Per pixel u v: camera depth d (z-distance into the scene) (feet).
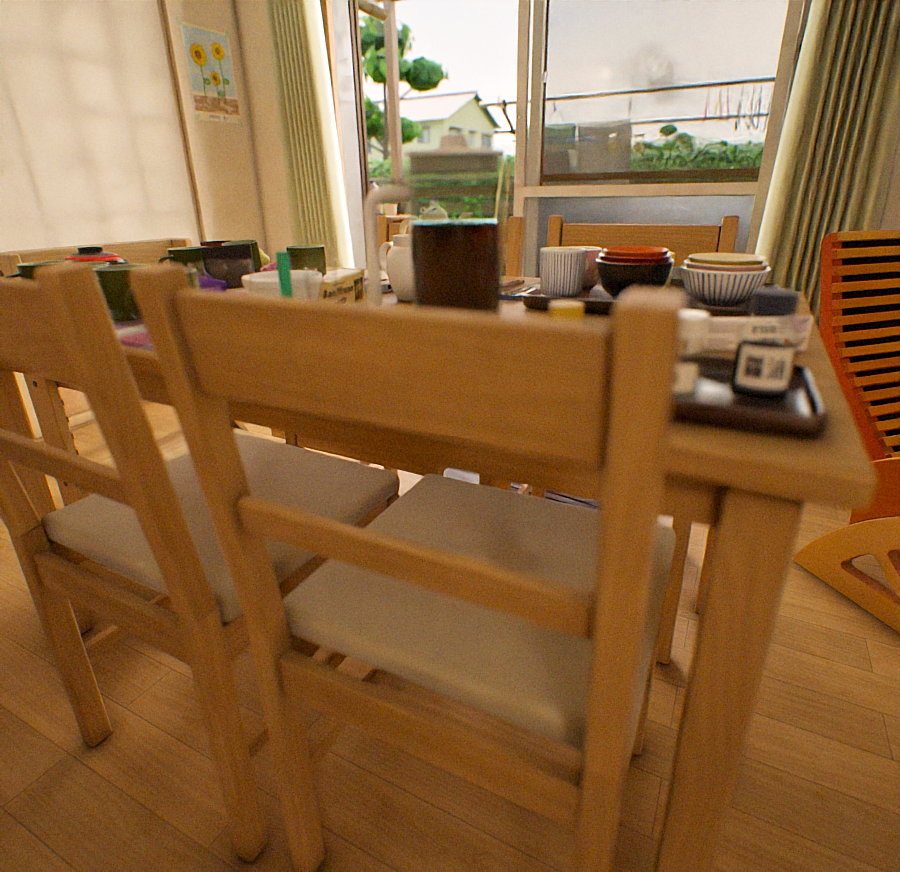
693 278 2.836
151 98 8.402
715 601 1.677
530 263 8.635
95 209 7.941
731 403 1.673
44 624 3.058
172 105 8.710
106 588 2.636
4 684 3.833
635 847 2.822
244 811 2.663
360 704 2.079
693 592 4.605
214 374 1.621
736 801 3.026
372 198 1.800
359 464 3.496
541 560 2.556
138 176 8.411
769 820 2.933
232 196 9.856
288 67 8.751
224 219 9.783
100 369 1.731
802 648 4.027
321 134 8.864
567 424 1.178
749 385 1.642
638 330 0.989
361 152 9.853
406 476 6.575
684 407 1.557
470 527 2.817
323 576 2.472
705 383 1.850
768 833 2.874
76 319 1.646
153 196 8.667
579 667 1.977
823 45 5.958
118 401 1.797
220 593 2.379
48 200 7.400
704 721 1.837
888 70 5.802
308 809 2.589
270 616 2.142
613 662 1.389
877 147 5.995
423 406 1.329
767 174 6.852
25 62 6.941
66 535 2.862
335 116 9.119
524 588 1.459
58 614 3.055
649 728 3.445
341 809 3.018
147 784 3.164
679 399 1.560
